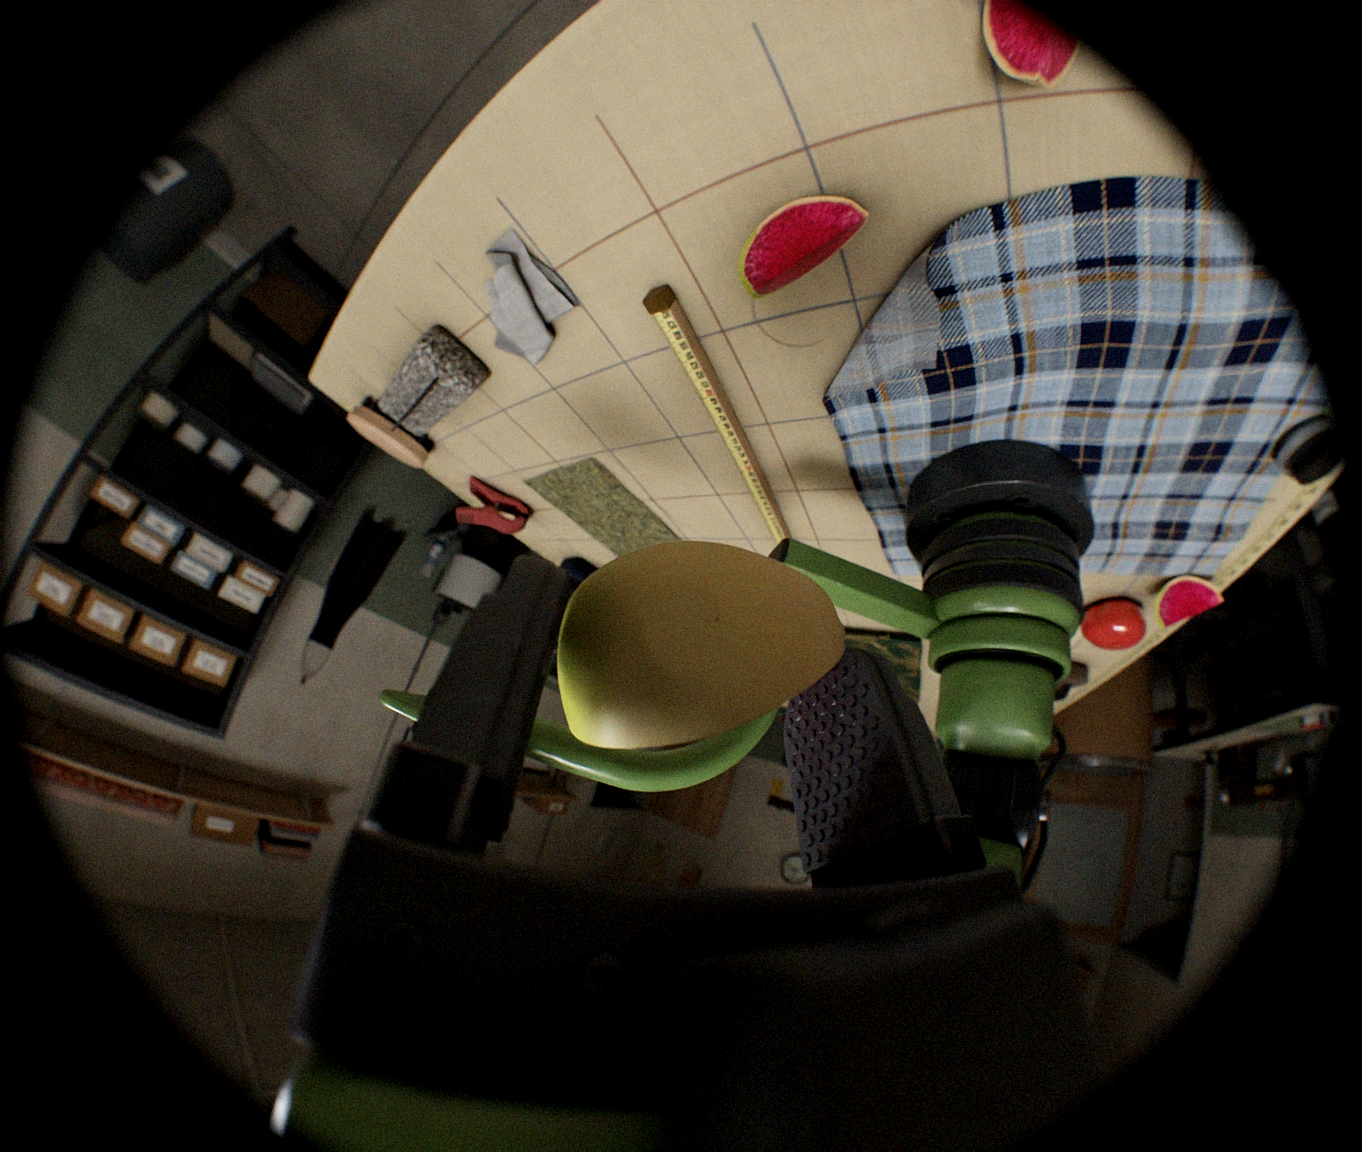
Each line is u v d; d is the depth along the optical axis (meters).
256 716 1.381
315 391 1.221
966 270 0.177
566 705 0.095
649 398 0.377
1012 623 0.240
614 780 0.227
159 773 0.911
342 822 1.685
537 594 0.067
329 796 1.645
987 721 0.239
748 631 0.080
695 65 0.123
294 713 1.536
